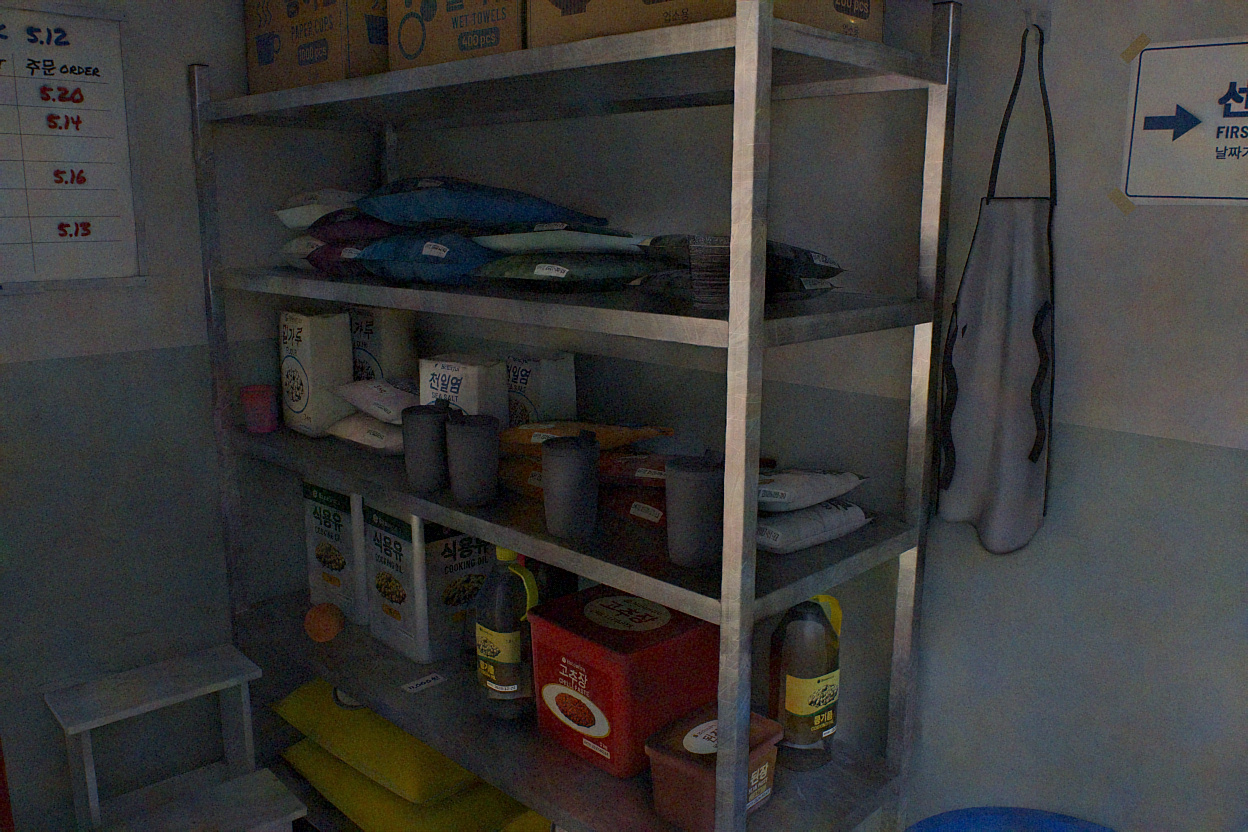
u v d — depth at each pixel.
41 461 2.040
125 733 2.247
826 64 1.428
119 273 2.089
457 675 2.036
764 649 1.917
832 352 1.718
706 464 1.431
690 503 1.372
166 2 2.085
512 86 1.710
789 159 1.721
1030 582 1.531
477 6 1.639
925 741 1.699
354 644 2.177
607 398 2.115
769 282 1.414
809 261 1.454
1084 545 1.465
